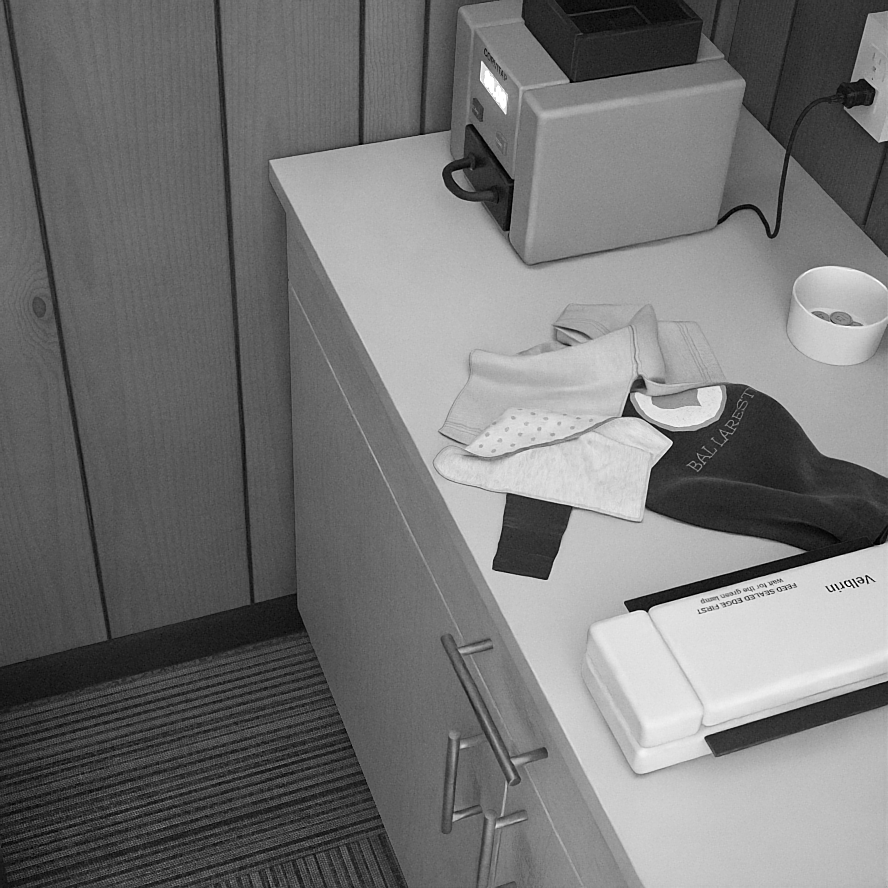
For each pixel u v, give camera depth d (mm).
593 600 1341
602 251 1715
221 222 1861
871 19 1626
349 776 2255
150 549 2196
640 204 1673
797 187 1826
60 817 2183
